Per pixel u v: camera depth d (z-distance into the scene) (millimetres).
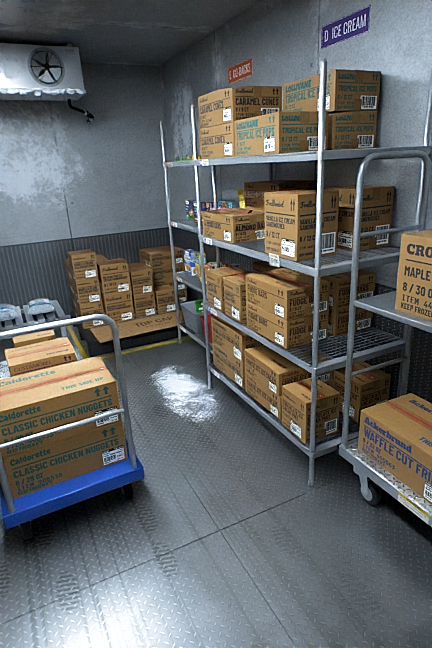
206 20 3100
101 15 2883
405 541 1880
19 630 1601
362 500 2116
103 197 4565
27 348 2290
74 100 3911
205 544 1919
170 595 1700
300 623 1572
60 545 1955
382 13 2023
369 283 2324
